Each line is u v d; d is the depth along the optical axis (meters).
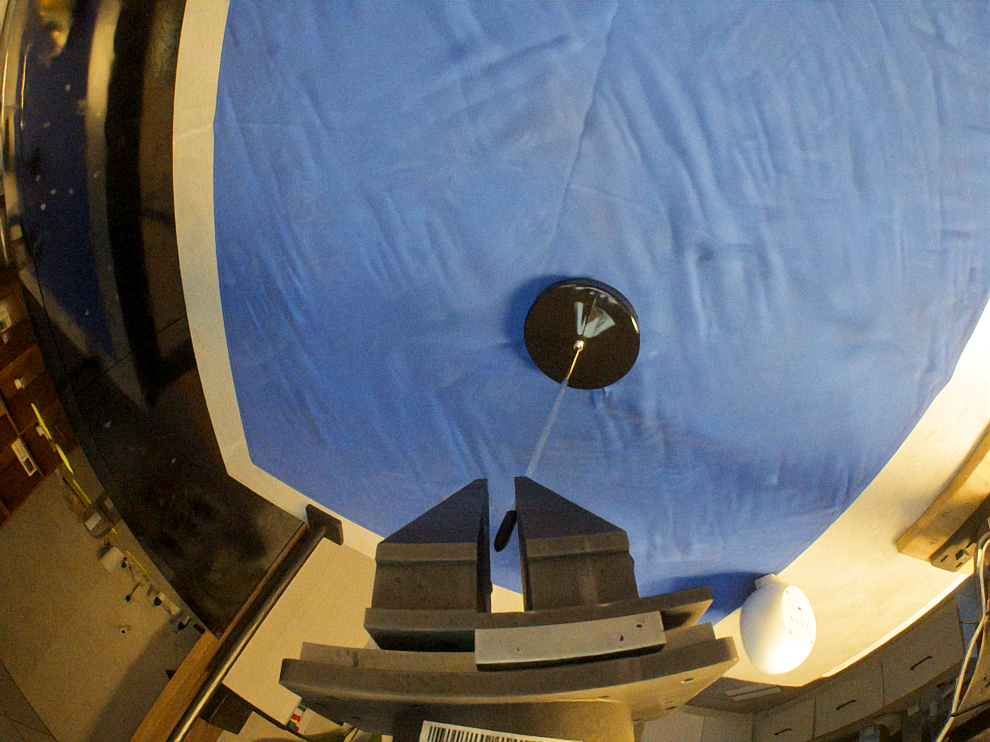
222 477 0.857
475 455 0.436
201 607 0.866
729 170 0.234
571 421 0.377
